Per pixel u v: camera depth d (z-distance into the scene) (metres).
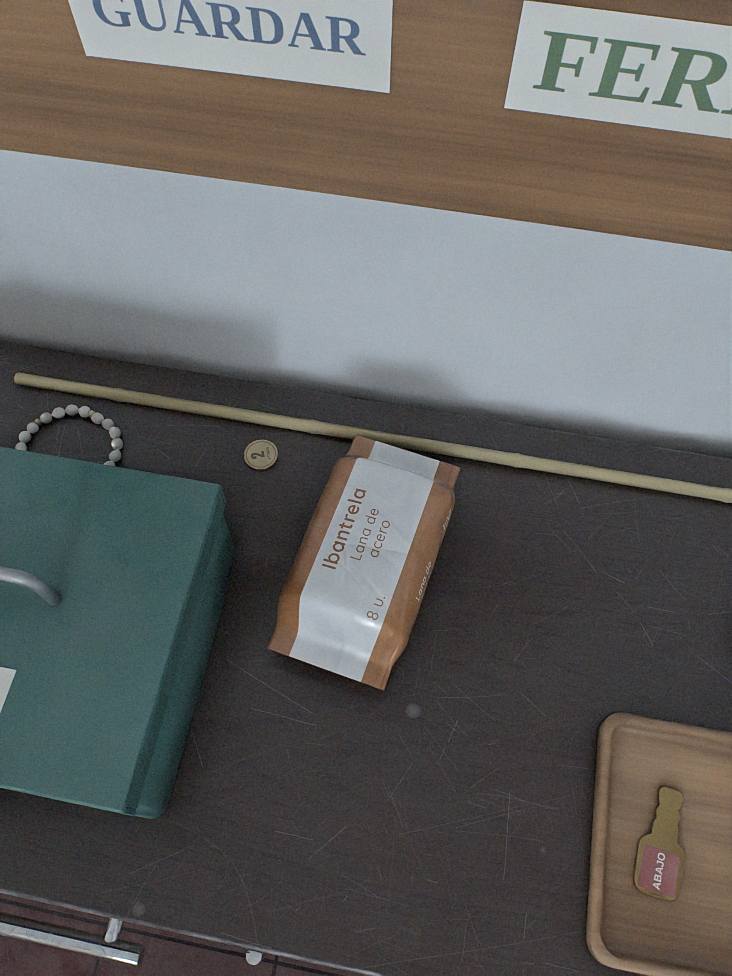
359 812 0.405
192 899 0.387
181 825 0.402
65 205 0.427
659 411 0.493
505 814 0.404
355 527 0.424
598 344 0.447
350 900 0.387
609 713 0.427
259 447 0.496
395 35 0.217
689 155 0.233
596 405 0.500
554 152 0.241
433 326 0.461
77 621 0.363
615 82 0.217
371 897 0.387
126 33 0.231
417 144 0.248
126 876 0.391
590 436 0.504
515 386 0.499
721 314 0.408
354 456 0.456
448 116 0.237
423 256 0.411
